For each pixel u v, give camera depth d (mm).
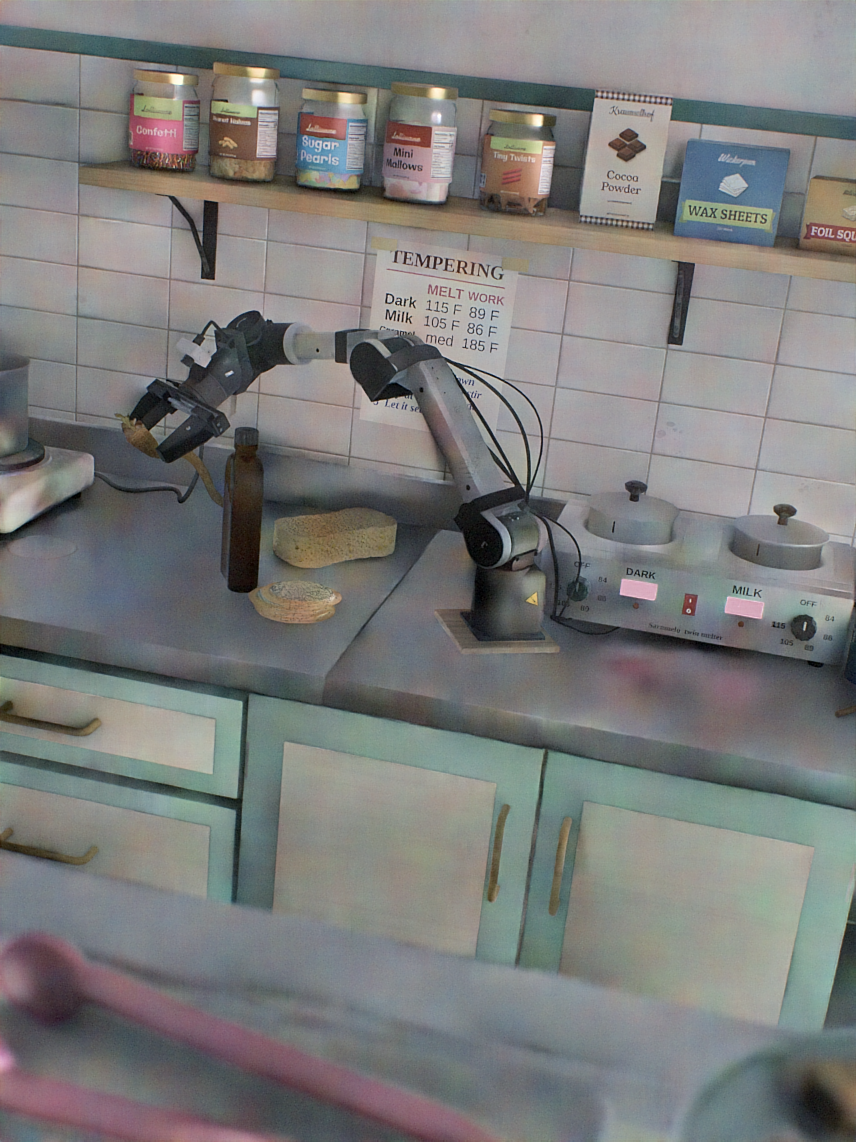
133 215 2291
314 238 2235
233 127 2032
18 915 590
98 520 2192
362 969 578
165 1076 504
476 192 2157
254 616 1902
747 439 2177
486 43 2096
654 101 1920
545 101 2089
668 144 2073
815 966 1731
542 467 2264
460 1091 508
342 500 2327
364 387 1922
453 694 1736
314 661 1787
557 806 1745
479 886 1801
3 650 1873
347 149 2033
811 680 1880
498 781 1753
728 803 1692
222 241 2271
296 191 2015
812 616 1886
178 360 2350
